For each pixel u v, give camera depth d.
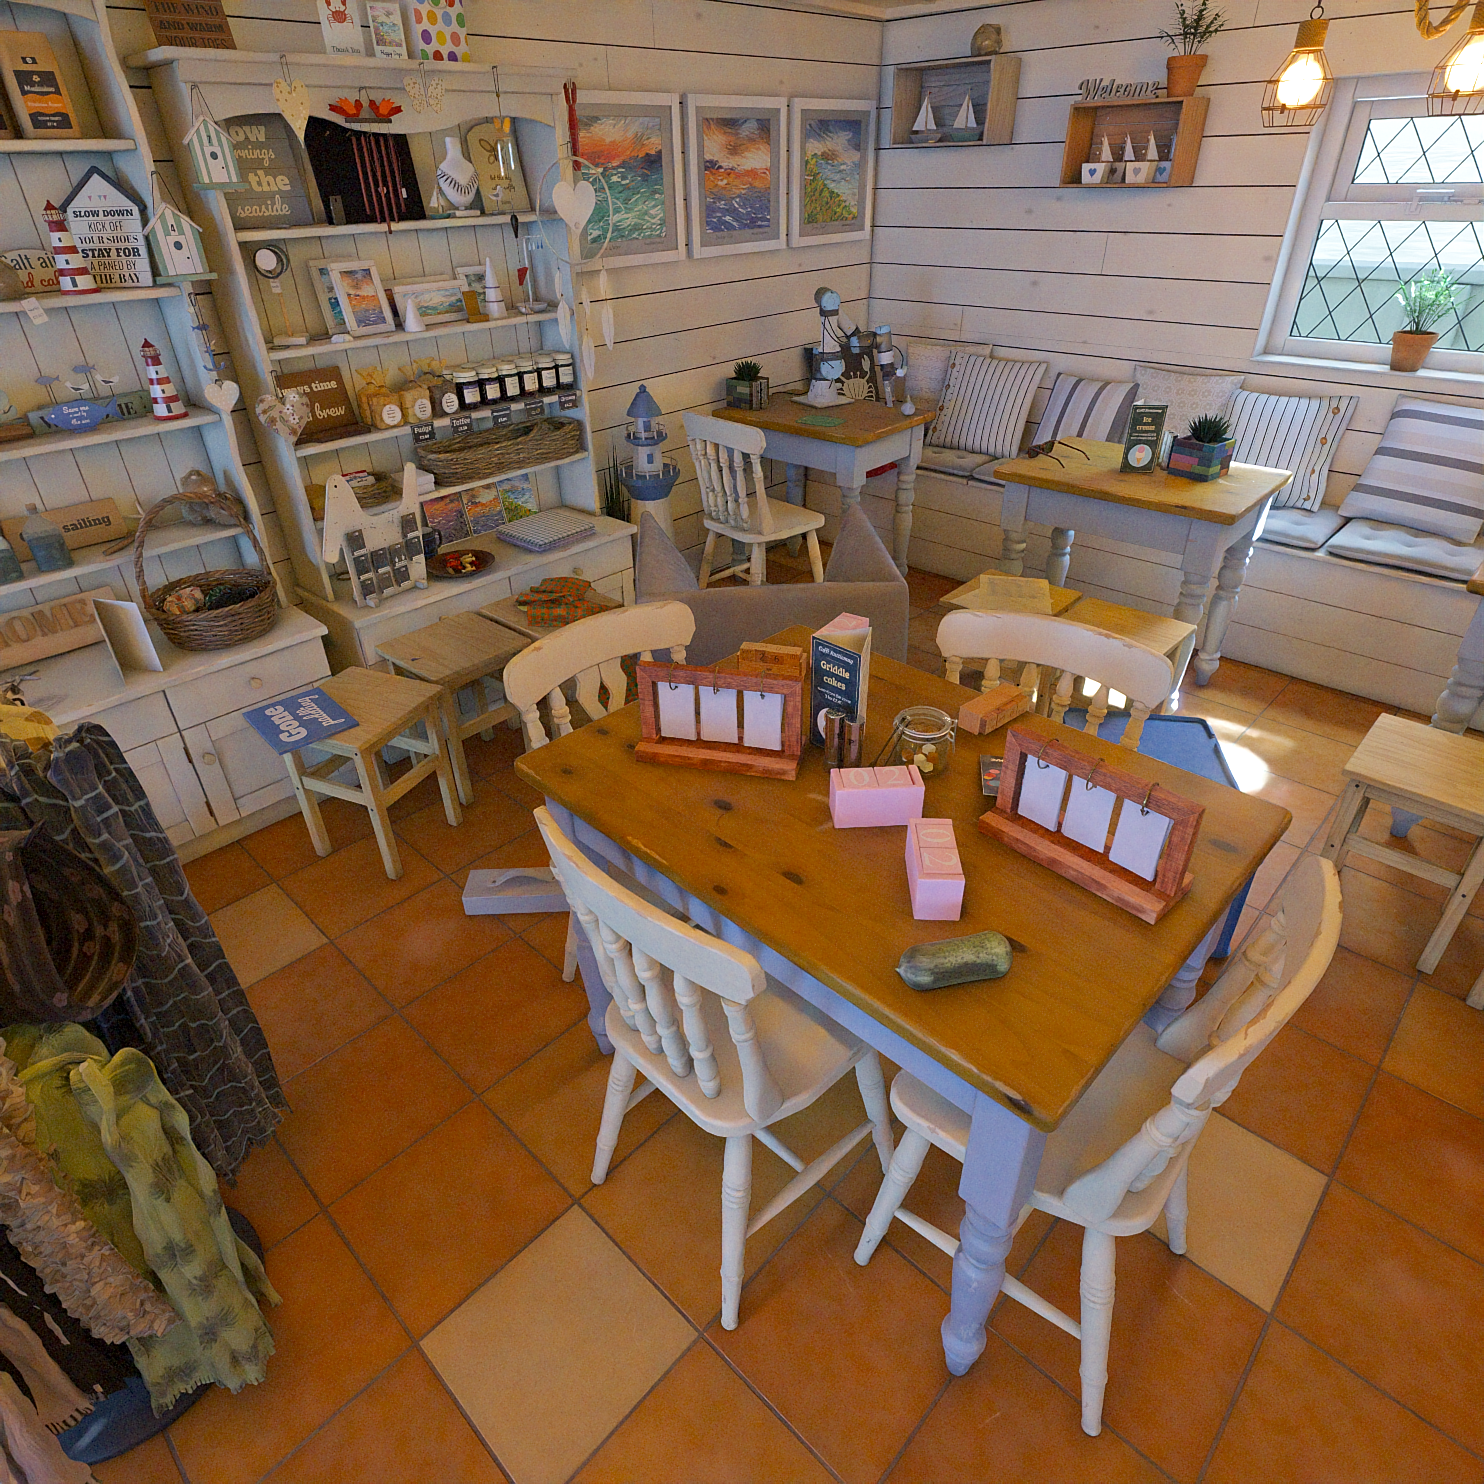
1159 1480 1.323
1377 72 2.871
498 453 3.002
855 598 2.301
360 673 2.551
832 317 3.587
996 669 1.851
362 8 2.485
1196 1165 1.732
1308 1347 1.465
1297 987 0.982
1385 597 3.020
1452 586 2.870
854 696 1.485
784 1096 1.362
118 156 2.175
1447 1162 1.725
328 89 2.306
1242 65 3.094
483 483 3.020
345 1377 1.462
